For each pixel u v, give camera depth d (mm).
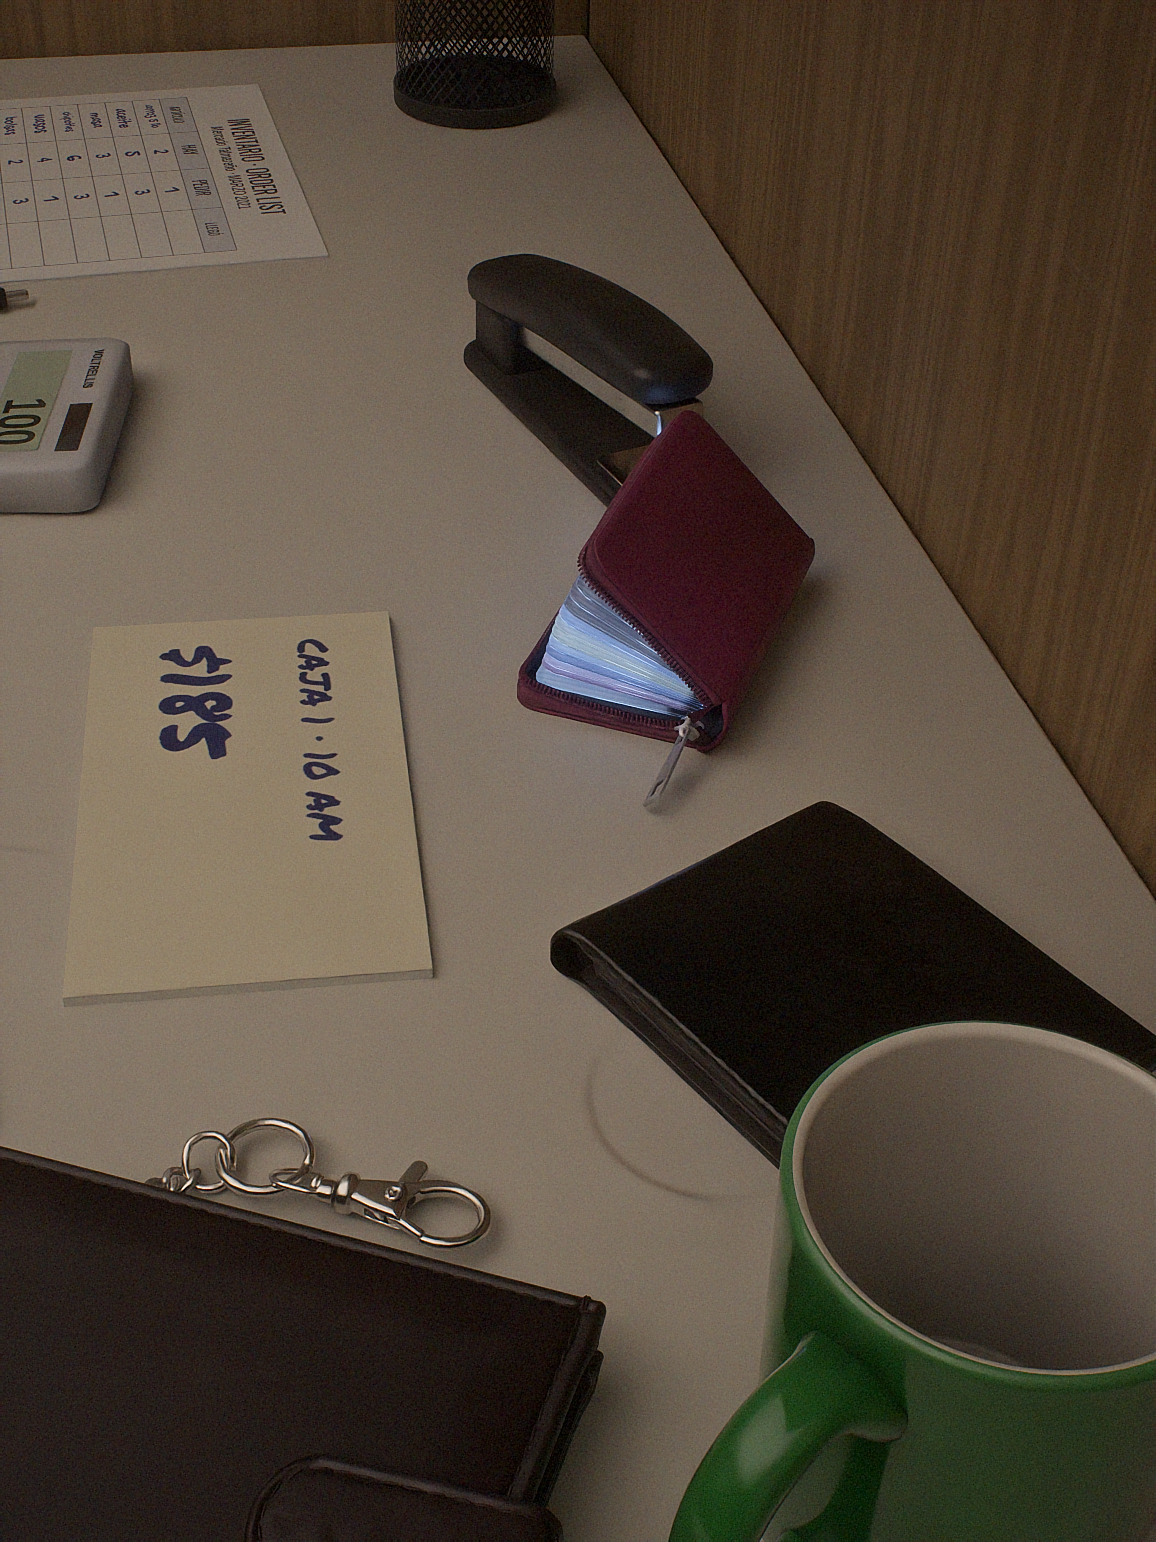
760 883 516
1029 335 588
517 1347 390
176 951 510
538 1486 371
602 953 494
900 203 677
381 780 567
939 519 673
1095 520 559
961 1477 324
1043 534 593
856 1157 375
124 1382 380
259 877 533
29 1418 374
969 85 611
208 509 689
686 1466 400
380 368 776
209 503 692
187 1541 355
